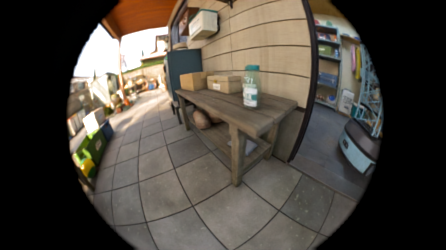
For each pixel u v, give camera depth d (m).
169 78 0.903
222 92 0.585
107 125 0.855
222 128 0.739
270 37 0.392
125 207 0.224
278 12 0.271
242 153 0.356
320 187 0.328
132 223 0.158
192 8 0.654
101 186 0.230
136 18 1.022
